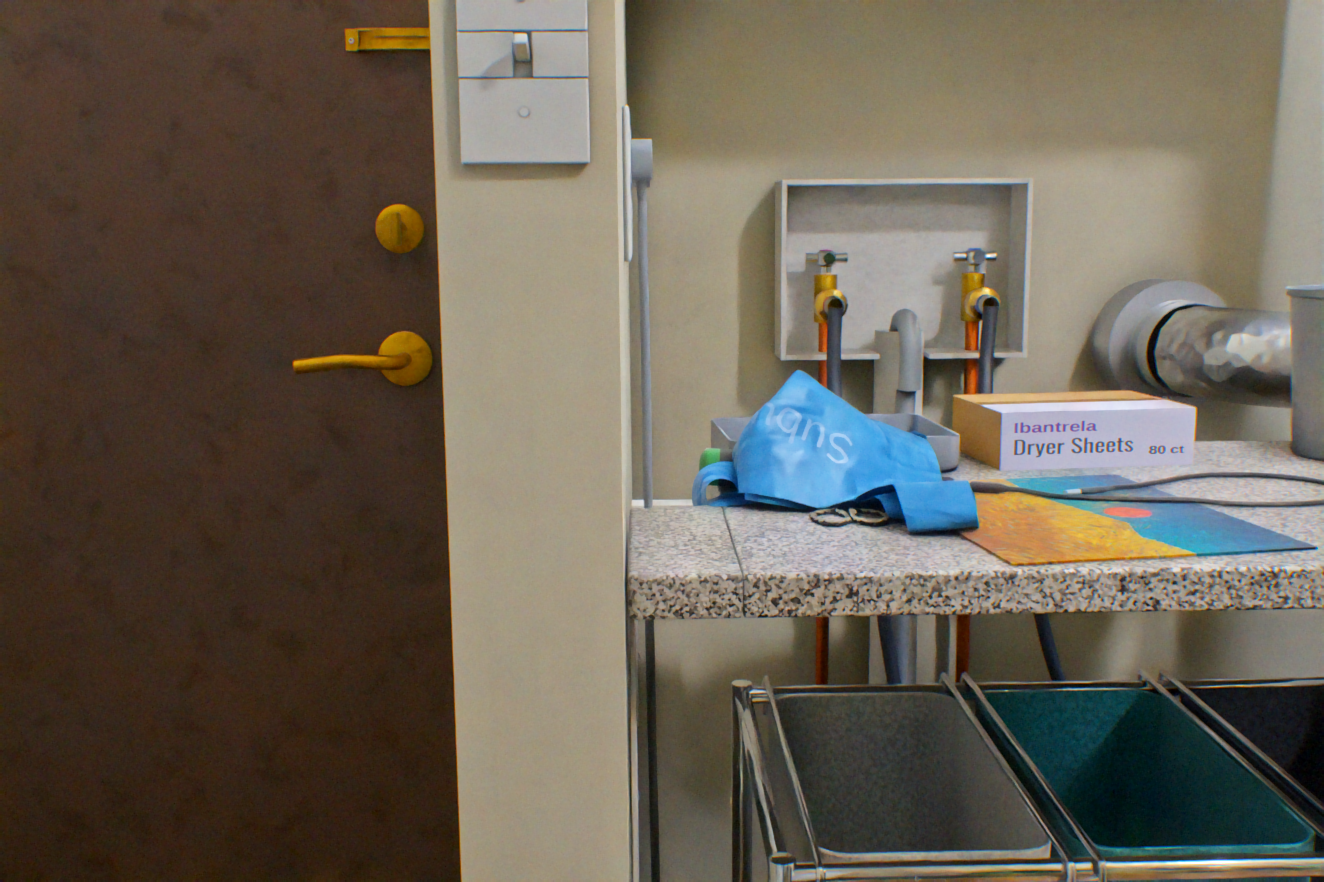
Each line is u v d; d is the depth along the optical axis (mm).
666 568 807
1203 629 1612
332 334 1525
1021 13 1487
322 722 1601
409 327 1526
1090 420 1125
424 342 1524
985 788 1055
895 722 1175
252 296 1516
